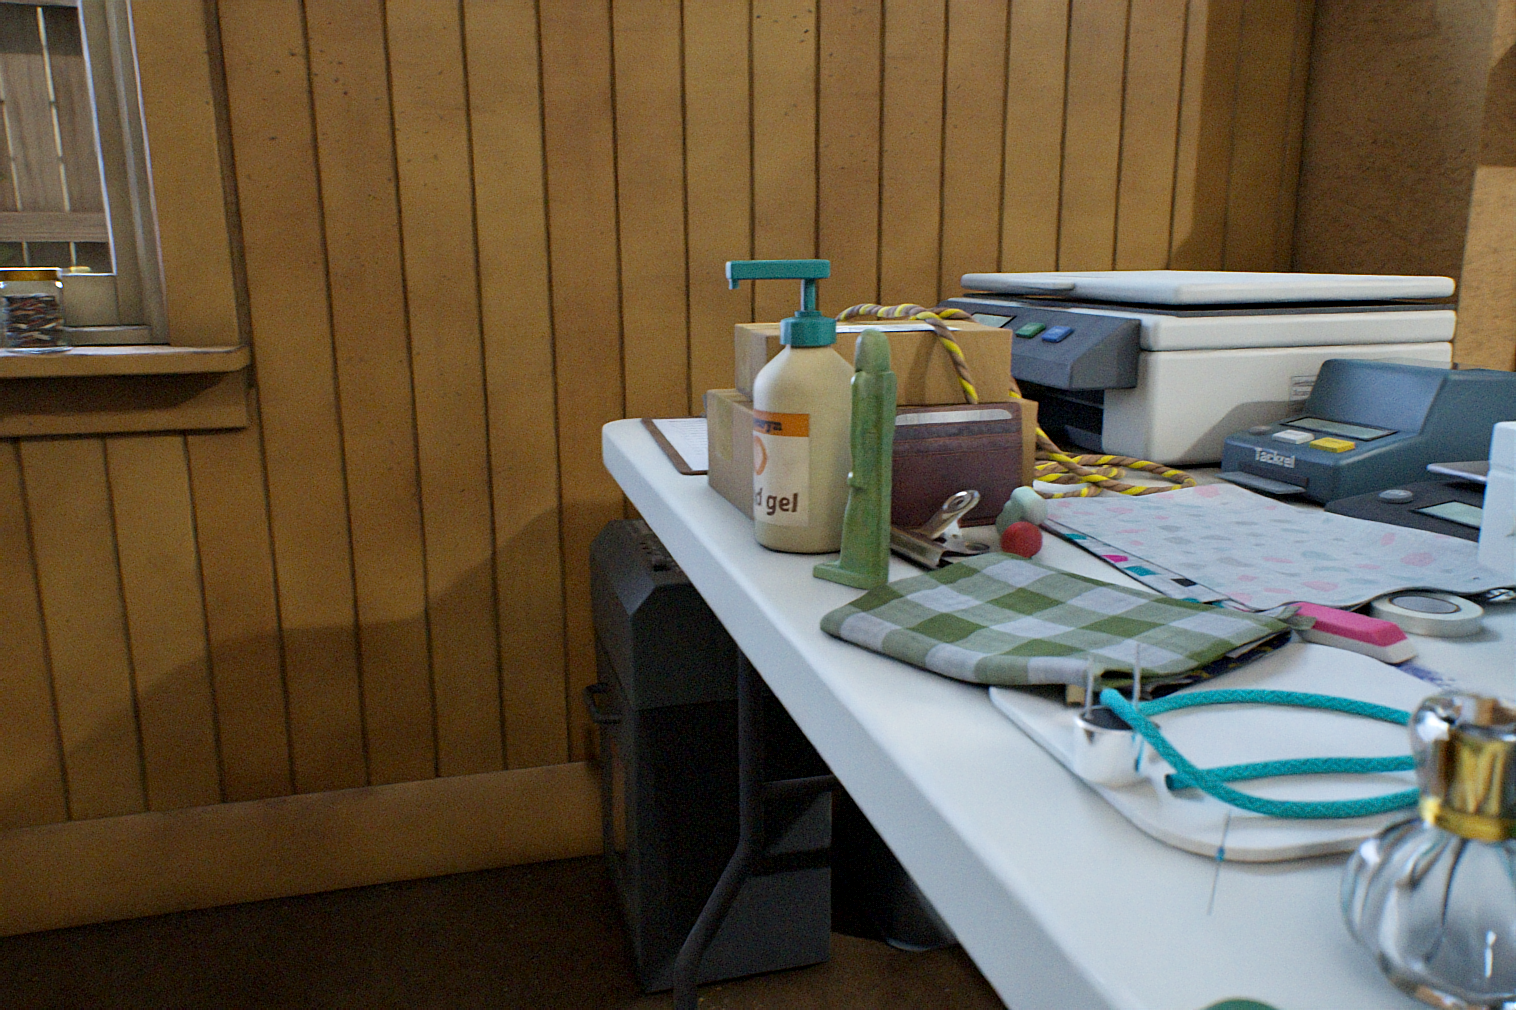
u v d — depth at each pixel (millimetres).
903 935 1586
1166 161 1848
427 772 1754
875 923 1634
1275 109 1876
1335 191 1840
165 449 1574
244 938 1624
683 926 1464
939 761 421
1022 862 352
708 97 1655
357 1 1522
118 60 1483
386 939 1616
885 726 453
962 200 1778
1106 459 932
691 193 1676
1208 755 413
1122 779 389
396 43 1543
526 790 1789
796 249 1730
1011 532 671
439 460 1665
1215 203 1884
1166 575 640
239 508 1612
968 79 1742
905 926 1583
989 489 767
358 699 1706
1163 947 309
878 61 1704
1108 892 335
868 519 622
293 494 1626
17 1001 1498
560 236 1643
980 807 386
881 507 622
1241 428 958
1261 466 866
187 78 1478
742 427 801
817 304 1757
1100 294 1034
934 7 1708
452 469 1672
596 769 1816
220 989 1514
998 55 1746
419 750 1744
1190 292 925
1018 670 464
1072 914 325
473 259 1621
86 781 1637
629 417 1720
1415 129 1686
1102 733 387
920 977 1520
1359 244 1799
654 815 1422
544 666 1765
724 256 1706
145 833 1662
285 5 1503
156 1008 1478
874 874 1661
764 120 1680
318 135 1542
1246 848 350
